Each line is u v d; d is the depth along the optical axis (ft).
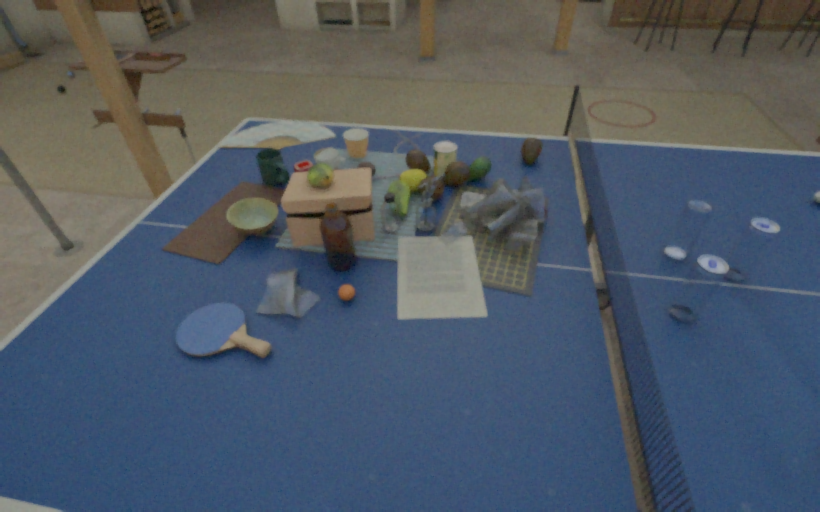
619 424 2.611
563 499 2.307
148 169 7.308
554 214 4.223
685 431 2.570
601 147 5.221
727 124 11.136
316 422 2.663
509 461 2.461
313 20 18.644
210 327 3.190
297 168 4.436
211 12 21.891
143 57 6.679
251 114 12.263
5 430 2.668
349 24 18.623
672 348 3.016
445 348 3.058
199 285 3.588
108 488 2.399
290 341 3.133
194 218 4.303
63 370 2.988
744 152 5.055
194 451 2.544
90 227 8.389
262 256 3.847
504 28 18.459
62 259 7.690
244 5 22.950
